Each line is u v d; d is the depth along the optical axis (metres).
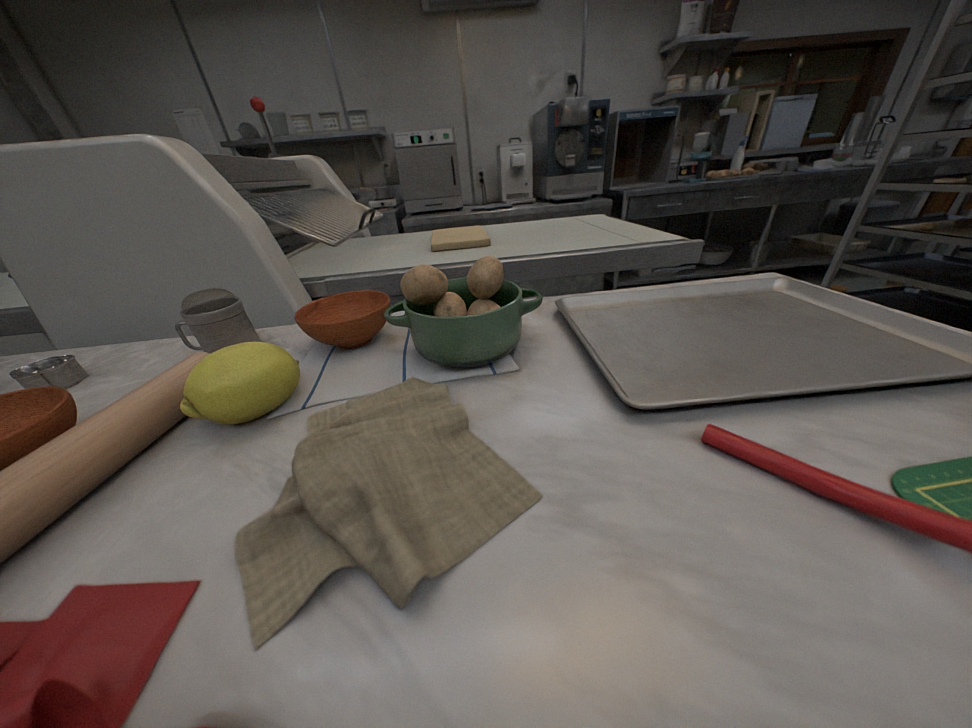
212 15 2.140
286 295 0.606
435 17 2.241
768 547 0.182
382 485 0.199
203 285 0.581
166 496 0.247
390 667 0.150
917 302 1.428
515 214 2.266
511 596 0.171
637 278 2.624
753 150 2.654
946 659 0.138
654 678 0.140
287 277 0.614
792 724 0.126
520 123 2.588
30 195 0.493
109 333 0.608
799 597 0.161
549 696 0.138
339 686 0.146
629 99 2.576
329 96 2.397
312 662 0.154
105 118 2.344
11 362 0.494
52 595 0.190
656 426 0.270
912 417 0.256
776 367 0.325
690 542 0.187
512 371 0.358
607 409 0.293
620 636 0.153
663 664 0.144
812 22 2.445
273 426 0.310
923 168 2.354
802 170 2.386
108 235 0.529
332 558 0.185
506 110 2.538
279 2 2.138
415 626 0.163
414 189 2.307
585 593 0.169
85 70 2.213
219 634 0.167
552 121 2.158
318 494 0.197
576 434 0.269
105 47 2.168
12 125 2.108
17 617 0.182
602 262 0.708
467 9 2.236
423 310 0.415
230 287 0.587
